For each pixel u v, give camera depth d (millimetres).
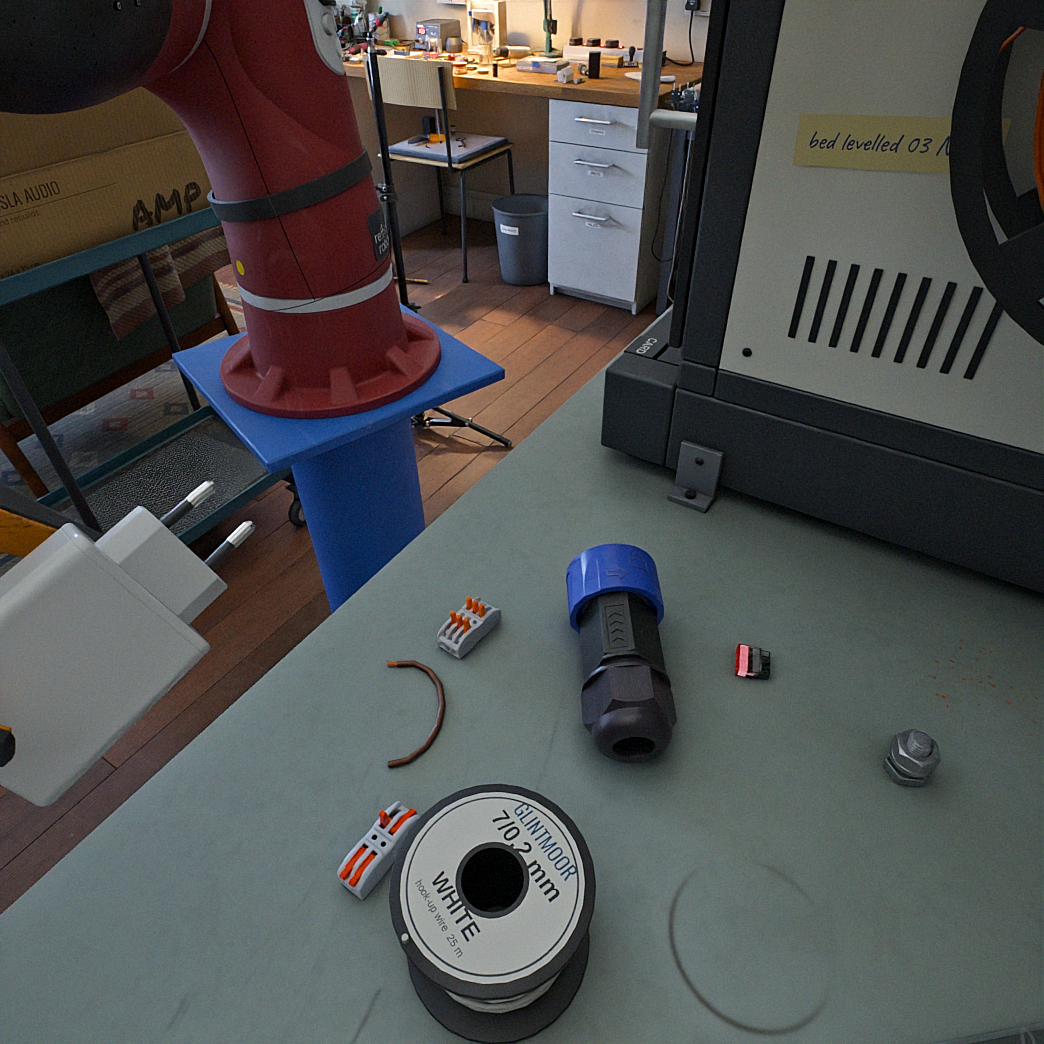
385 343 651
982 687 368
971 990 267
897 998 265
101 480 1729
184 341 2061
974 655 383
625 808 323
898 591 419
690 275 413
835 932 282
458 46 2948
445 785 333
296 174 544
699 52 2678
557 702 366
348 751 347
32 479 1749
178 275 1812
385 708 365
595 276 2728
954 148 248
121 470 1758
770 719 356
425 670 380
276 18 493
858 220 346
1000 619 402
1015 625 398
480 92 3242
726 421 447
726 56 337
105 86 385
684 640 395
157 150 1237
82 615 192
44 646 187
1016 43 281
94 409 2294
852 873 299
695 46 2674
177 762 345
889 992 267
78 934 287
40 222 1123
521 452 533
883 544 450
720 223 381
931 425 381
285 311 601
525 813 267
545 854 256
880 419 393
